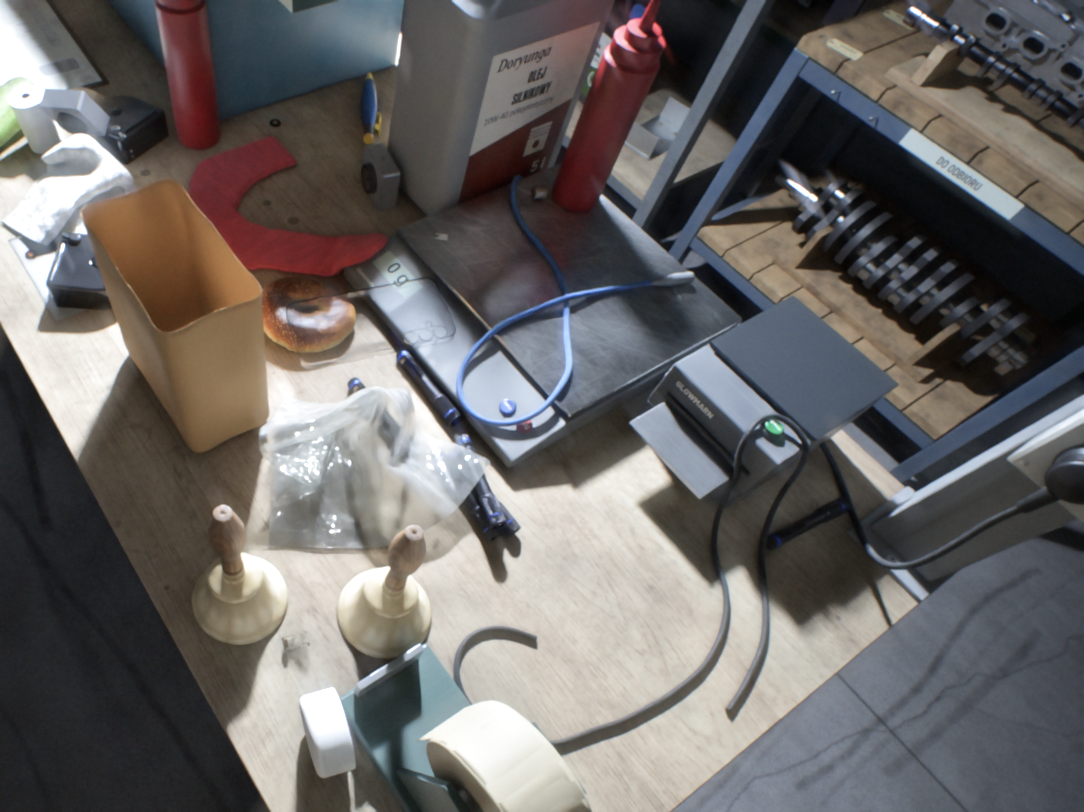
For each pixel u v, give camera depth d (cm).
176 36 71.5
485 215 74.7
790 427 58.1
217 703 53.7
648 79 62.9
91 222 55.2
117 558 149.4
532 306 69.0
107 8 95.9
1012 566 163.2
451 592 59.2
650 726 55.1
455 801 38.9
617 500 64.5
